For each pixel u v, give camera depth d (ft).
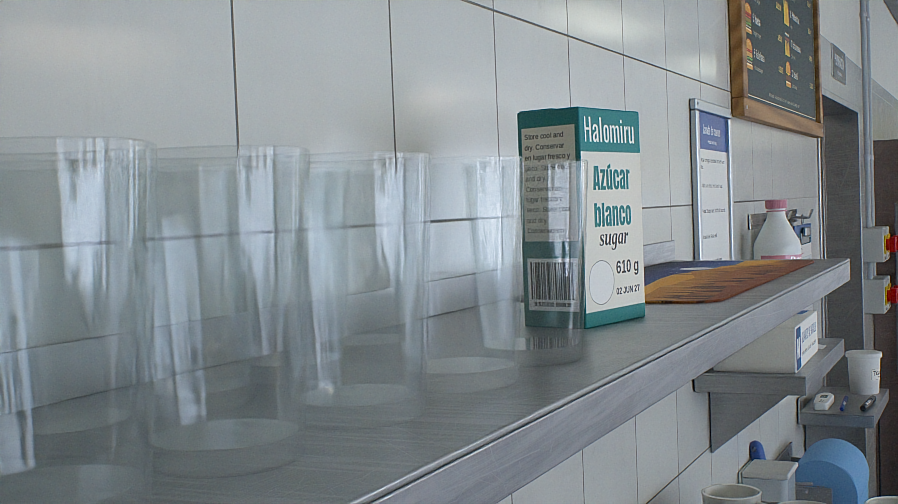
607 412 1.827
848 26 11.561
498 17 3.413
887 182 13.076
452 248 3.103
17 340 1.727
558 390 1.714
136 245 1.971
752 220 6.762
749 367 5.372
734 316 2.702
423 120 2.959
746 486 4.805
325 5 2.537
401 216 2.843
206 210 2.146
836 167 12.168
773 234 6.347
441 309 3.008
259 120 2.304
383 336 2.543
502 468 1.443
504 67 3.448
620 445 4.425
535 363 2.014
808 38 8.741
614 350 2.146
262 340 2.281
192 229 2.108
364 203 2.679
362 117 2.677
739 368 5.395
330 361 2.153
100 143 1.895
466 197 3.189
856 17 12.251
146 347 1.971
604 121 2.592
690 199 5.481
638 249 2.713
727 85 6.276
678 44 5.328
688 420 5.382
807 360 5.625
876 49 14.242
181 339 2.056
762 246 6.365
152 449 1.393
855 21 12.154
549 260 2.569
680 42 5.362
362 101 2.678
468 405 1.616
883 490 13.297
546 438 1.583
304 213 2.448
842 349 6.392
